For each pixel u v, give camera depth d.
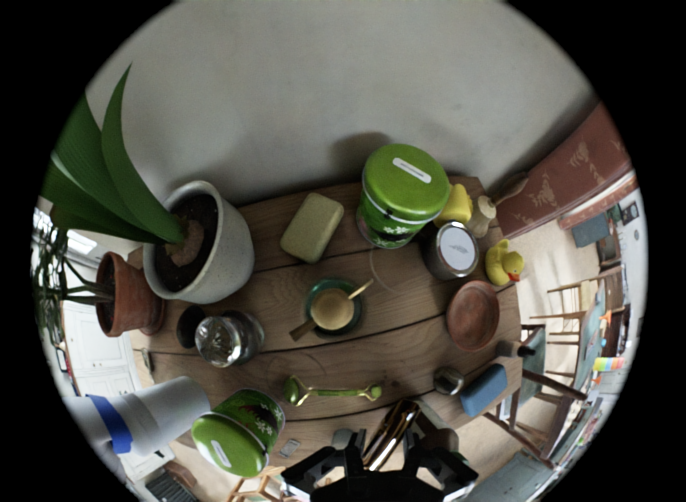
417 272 0.295
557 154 0.167
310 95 0.164
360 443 0.122
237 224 0.204
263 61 0.104
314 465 0.087
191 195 0.196
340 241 0.305
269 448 0.157
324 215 0.277
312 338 0.273
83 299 0.088
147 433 0.075
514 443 0.706
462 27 0.051
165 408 0.137
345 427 0.239
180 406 0.168
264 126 0.192
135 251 0.298
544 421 0.700
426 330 0.276
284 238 0.270
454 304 0.279
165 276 0.174
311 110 0.187
